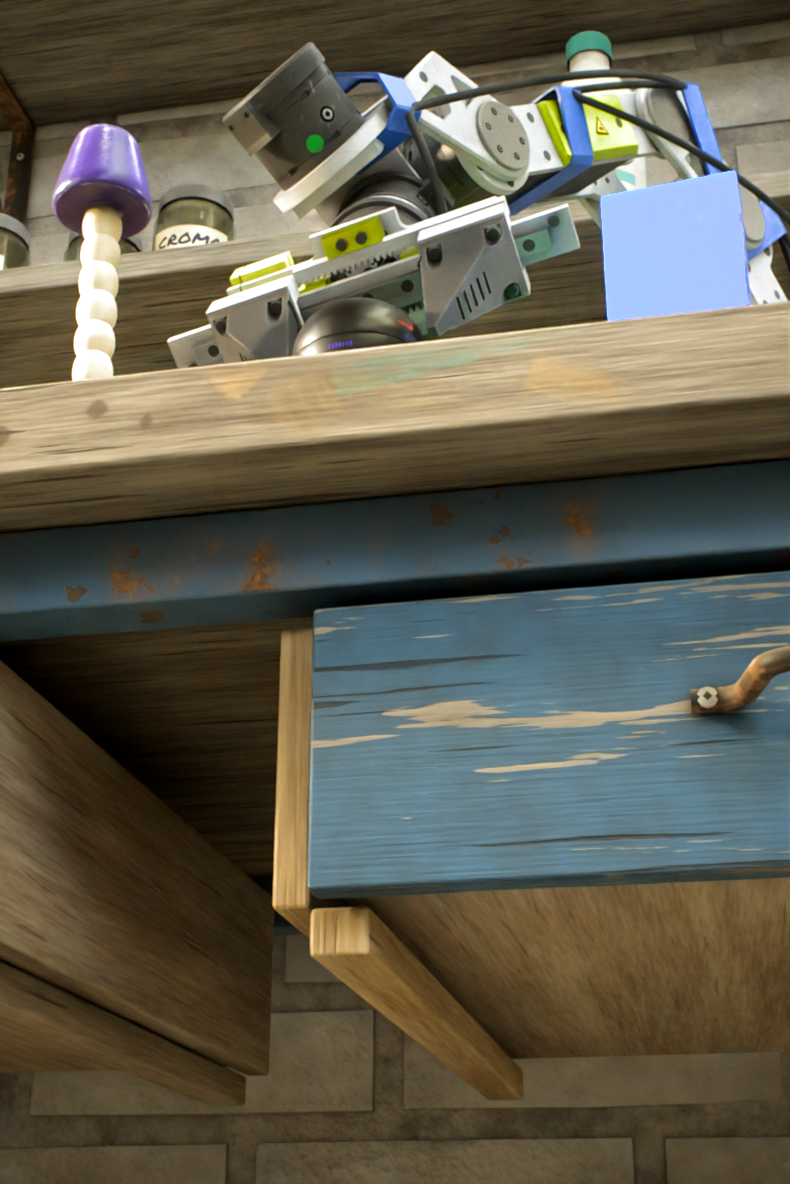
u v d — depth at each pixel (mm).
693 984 778
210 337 793
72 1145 1243
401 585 636
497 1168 1169
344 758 609
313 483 641
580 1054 985
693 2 1484
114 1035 818
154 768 974
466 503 639
